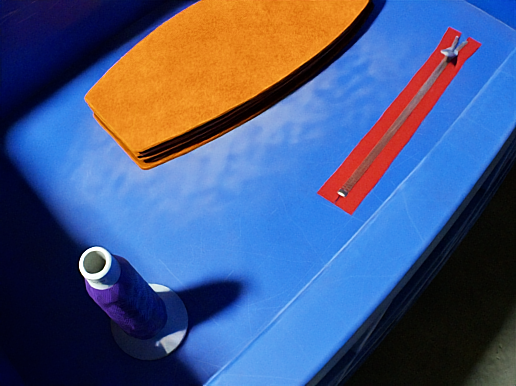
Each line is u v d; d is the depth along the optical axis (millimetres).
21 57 409
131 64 423
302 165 382
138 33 480
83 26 443
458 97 410
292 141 394
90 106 412
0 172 399
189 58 421
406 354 607
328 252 342
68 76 456
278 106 415
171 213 367
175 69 414
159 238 356
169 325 310
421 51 443
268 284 333
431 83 418
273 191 371
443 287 651
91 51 471
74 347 314
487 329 612
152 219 365
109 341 316
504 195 720
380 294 116
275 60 412
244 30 436
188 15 453
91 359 310
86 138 411
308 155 386
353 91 419
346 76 429
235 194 372
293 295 327
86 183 386
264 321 319
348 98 415
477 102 146
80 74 455
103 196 379
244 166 385
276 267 339
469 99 408
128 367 306
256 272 338
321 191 367
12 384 275
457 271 662
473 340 606
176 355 310
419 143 386
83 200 378
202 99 393
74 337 318
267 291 330
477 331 612
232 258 345
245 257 344
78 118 424
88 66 460
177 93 399
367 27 463
